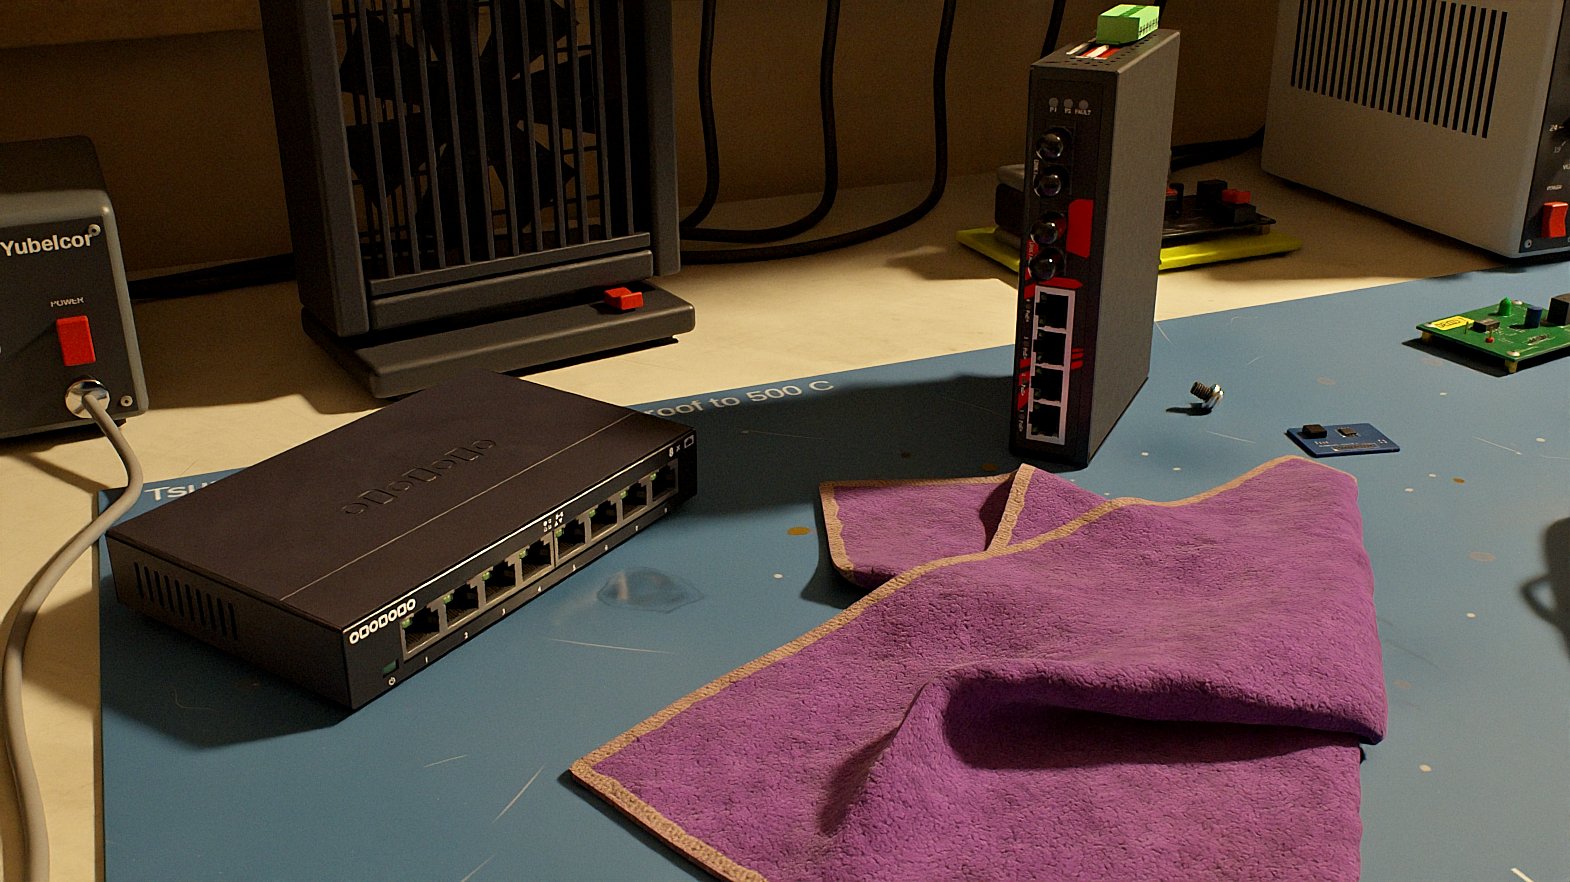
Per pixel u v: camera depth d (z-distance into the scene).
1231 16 1.028
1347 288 0.751
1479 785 0.377
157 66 0.779
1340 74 0.864
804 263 0.793
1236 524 0.491
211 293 0.754
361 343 0.632
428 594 0.419
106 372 0.576
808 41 0.915
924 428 0.587
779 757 0.386
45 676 0.431
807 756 0.387
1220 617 0.417
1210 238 0.801
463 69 0.636
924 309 0.724
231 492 0.466
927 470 0.552
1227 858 0.345
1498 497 0.528
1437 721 0.403
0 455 0.573
